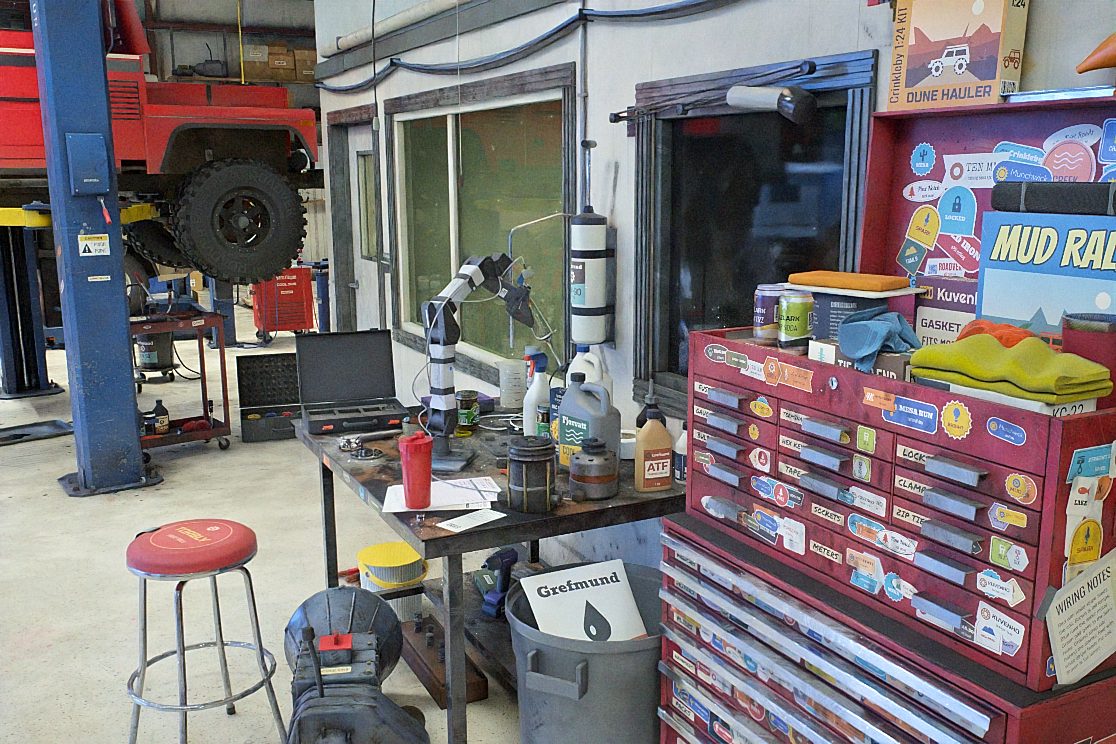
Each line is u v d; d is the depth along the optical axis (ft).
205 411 22.310
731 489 6.990
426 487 8.707
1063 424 4.660
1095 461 4.804
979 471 5.040
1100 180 6.344
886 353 5.808
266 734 10.663
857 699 5.816
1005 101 6.751
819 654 5.981
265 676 10.063
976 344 5.335
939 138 7.444
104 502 18.181
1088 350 5.203
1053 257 5.739
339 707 9.234
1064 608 4.885
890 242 7.909
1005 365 5.010
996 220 6.053
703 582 7.032
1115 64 6.079
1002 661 5.092
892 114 7.499
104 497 18.461
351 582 14.595
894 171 7.841
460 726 8.658
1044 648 4.881
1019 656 4.996
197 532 9.915
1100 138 6.335
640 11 10.673
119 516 17.438
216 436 21.295
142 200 23.266
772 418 6.521
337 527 16.852
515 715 11.013
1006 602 5.034
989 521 5.079
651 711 7.985
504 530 8.418
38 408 25.453
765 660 6.411
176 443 20.788
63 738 10.605
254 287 35.161
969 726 5.102
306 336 12.090
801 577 6.342
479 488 9.314
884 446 5.669
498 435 11.206
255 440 22.218
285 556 15.592
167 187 22.571
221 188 21.706
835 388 5.960
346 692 9.507
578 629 8.584
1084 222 5.551
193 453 21.321
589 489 8.913
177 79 49.132
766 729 6.629
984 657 5.188
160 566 9.326
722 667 6.850
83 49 17.521
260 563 15.318
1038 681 4.913
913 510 5.523
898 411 5.549
